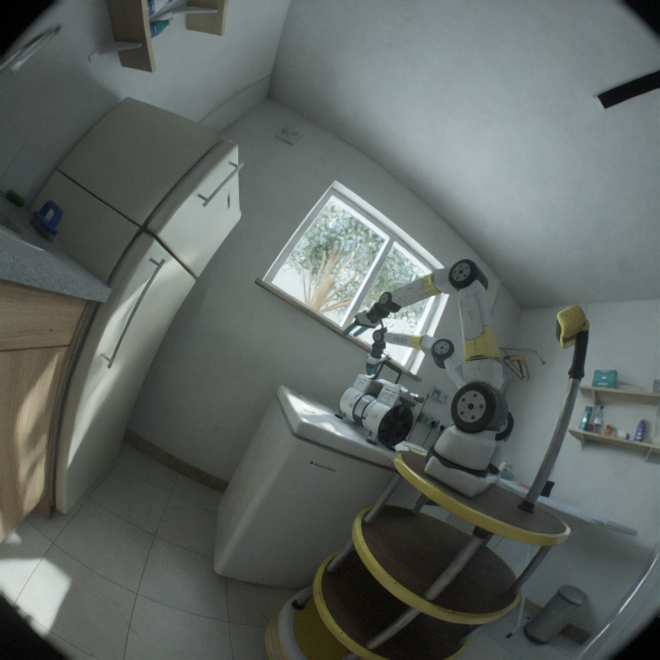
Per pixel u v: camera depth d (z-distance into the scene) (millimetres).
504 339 2071
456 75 711
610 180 612
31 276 160
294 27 682
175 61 448
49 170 302
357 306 1628
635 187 495
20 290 159
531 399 1660
